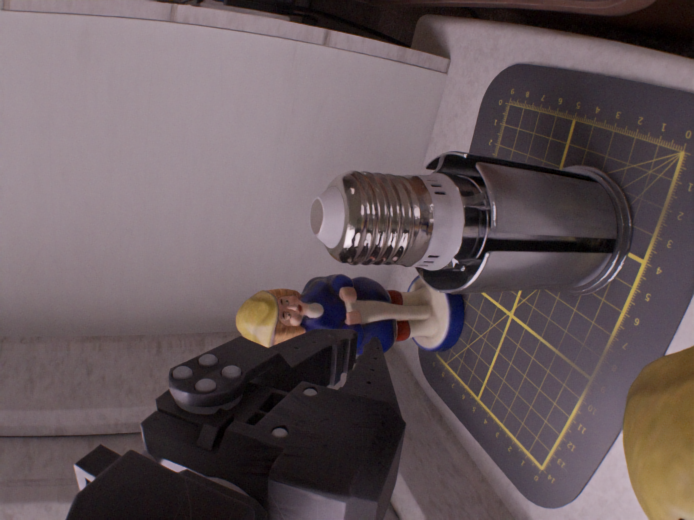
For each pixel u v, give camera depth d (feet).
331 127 0.772
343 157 0.809
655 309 0.439
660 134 0.428
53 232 0.673
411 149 0.853
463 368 0.750
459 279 0.502
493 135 0.684
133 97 0.626
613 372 0.486
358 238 0.372
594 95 0.508
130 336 0.824
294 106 0.729
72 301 0.744
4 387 0.642
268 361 0.445
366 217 0.368
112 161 0.660
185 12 0.593
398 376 0.924
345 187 0.378
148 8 0.570
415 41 0.894
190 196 0.739
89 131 0.623
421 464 0.724
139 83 0.619
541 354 0.594
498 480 0.666
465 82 0.754
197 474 0.315
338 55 0.711
